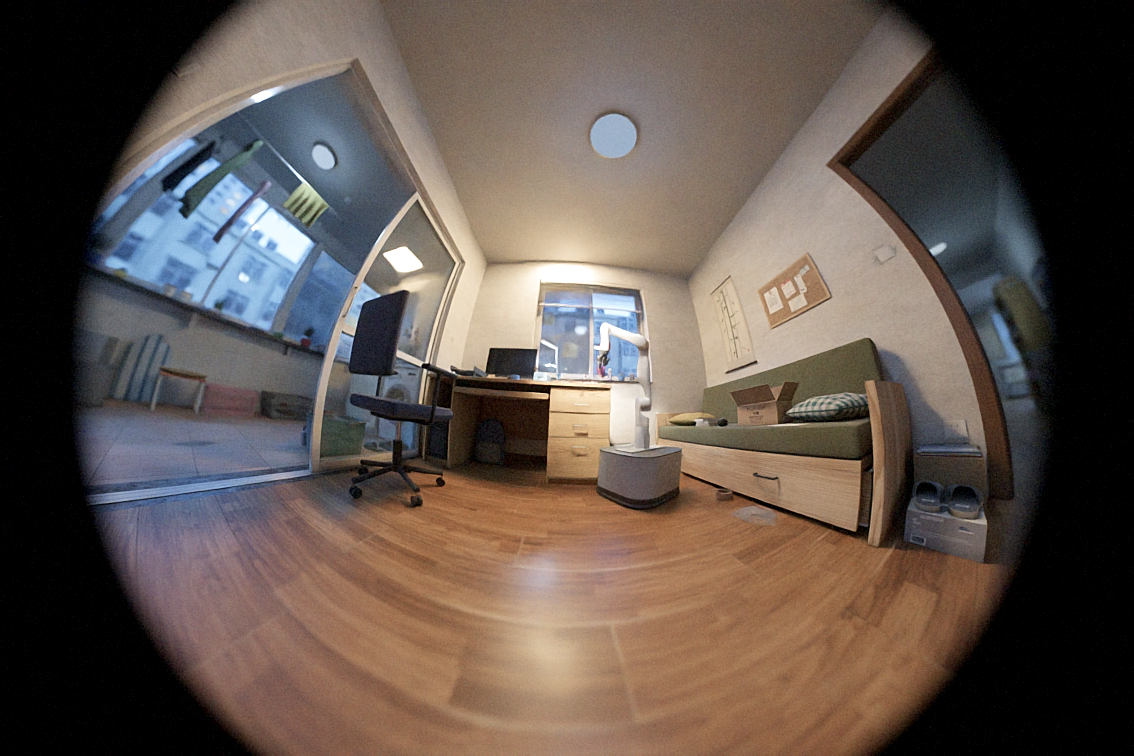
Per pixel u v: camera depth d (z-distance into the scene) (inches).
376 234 61.91
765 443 24.74
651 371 85.29
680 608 8.48
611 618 8.85
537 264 99.31
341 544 9.06
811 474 14.07
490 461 62.62
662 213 61.69
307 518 9.01
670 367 85.86
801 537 10.27
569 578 14.53
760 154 24.41
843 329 20.18
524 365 78.44
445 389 65.64
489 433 66.07
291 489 11.00
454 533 19.97
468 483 41.53
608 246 86.40
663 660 4.31
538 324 95.49
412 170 30.51
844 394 13.78
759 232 41.74
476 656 4.62
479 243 84.17
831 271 20.76
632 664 4.49
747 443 29.47
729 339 67.76
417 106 18.73
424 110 21.04
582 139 36.94
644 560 16.78
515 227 76.17
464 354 86.37
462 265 76.33
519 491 42.08
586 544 21.67
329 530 9.70
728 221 54.60
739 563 11.42
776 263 38.33
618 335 54.64
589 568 16.29
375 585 7.07
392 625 4.57
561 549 20.35
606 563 17.09
